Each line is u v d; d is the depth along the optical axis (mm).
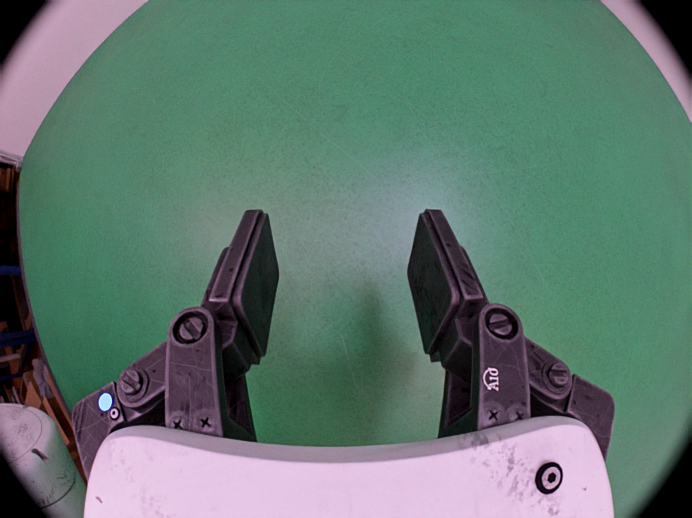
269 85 228
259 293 78
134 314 233
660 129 174
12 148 252
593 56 191
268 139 224
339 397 209
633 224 184
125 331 234
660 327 170
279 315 217
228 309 60
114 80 260
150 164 238
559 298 193
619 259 186
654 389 164
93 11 198
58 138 274
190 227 228
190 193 230
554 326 193
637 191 183
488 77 207
